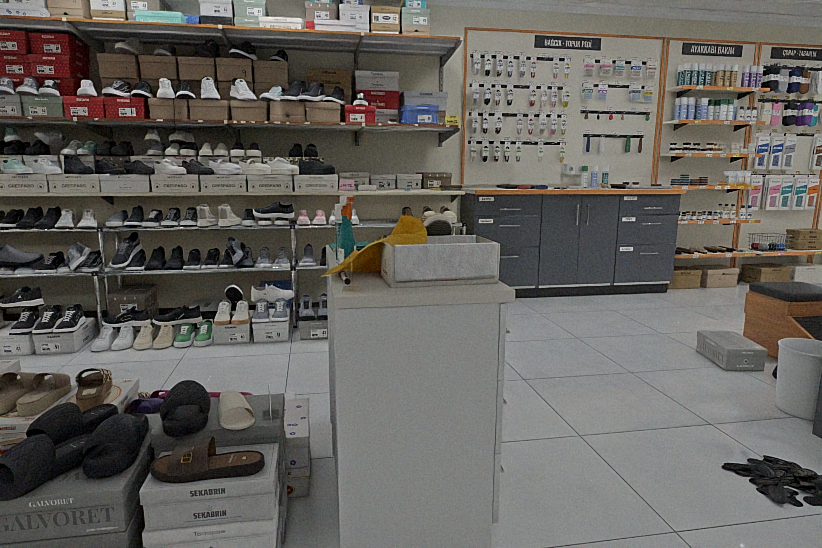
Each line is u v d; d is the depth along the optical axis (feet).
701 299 14.789
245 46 12.330
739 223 16.206
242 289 13.087
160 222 11.864
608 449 6.864
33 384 5.673
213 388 8.689
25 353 10.145
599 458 6.649
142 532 4.202
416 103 13.780
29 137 13.136
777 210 17.102
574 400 8.308
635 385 8.895
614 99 15.483
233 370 9.461
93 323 11.163
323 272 13.355
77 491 4.056
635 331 11.850
